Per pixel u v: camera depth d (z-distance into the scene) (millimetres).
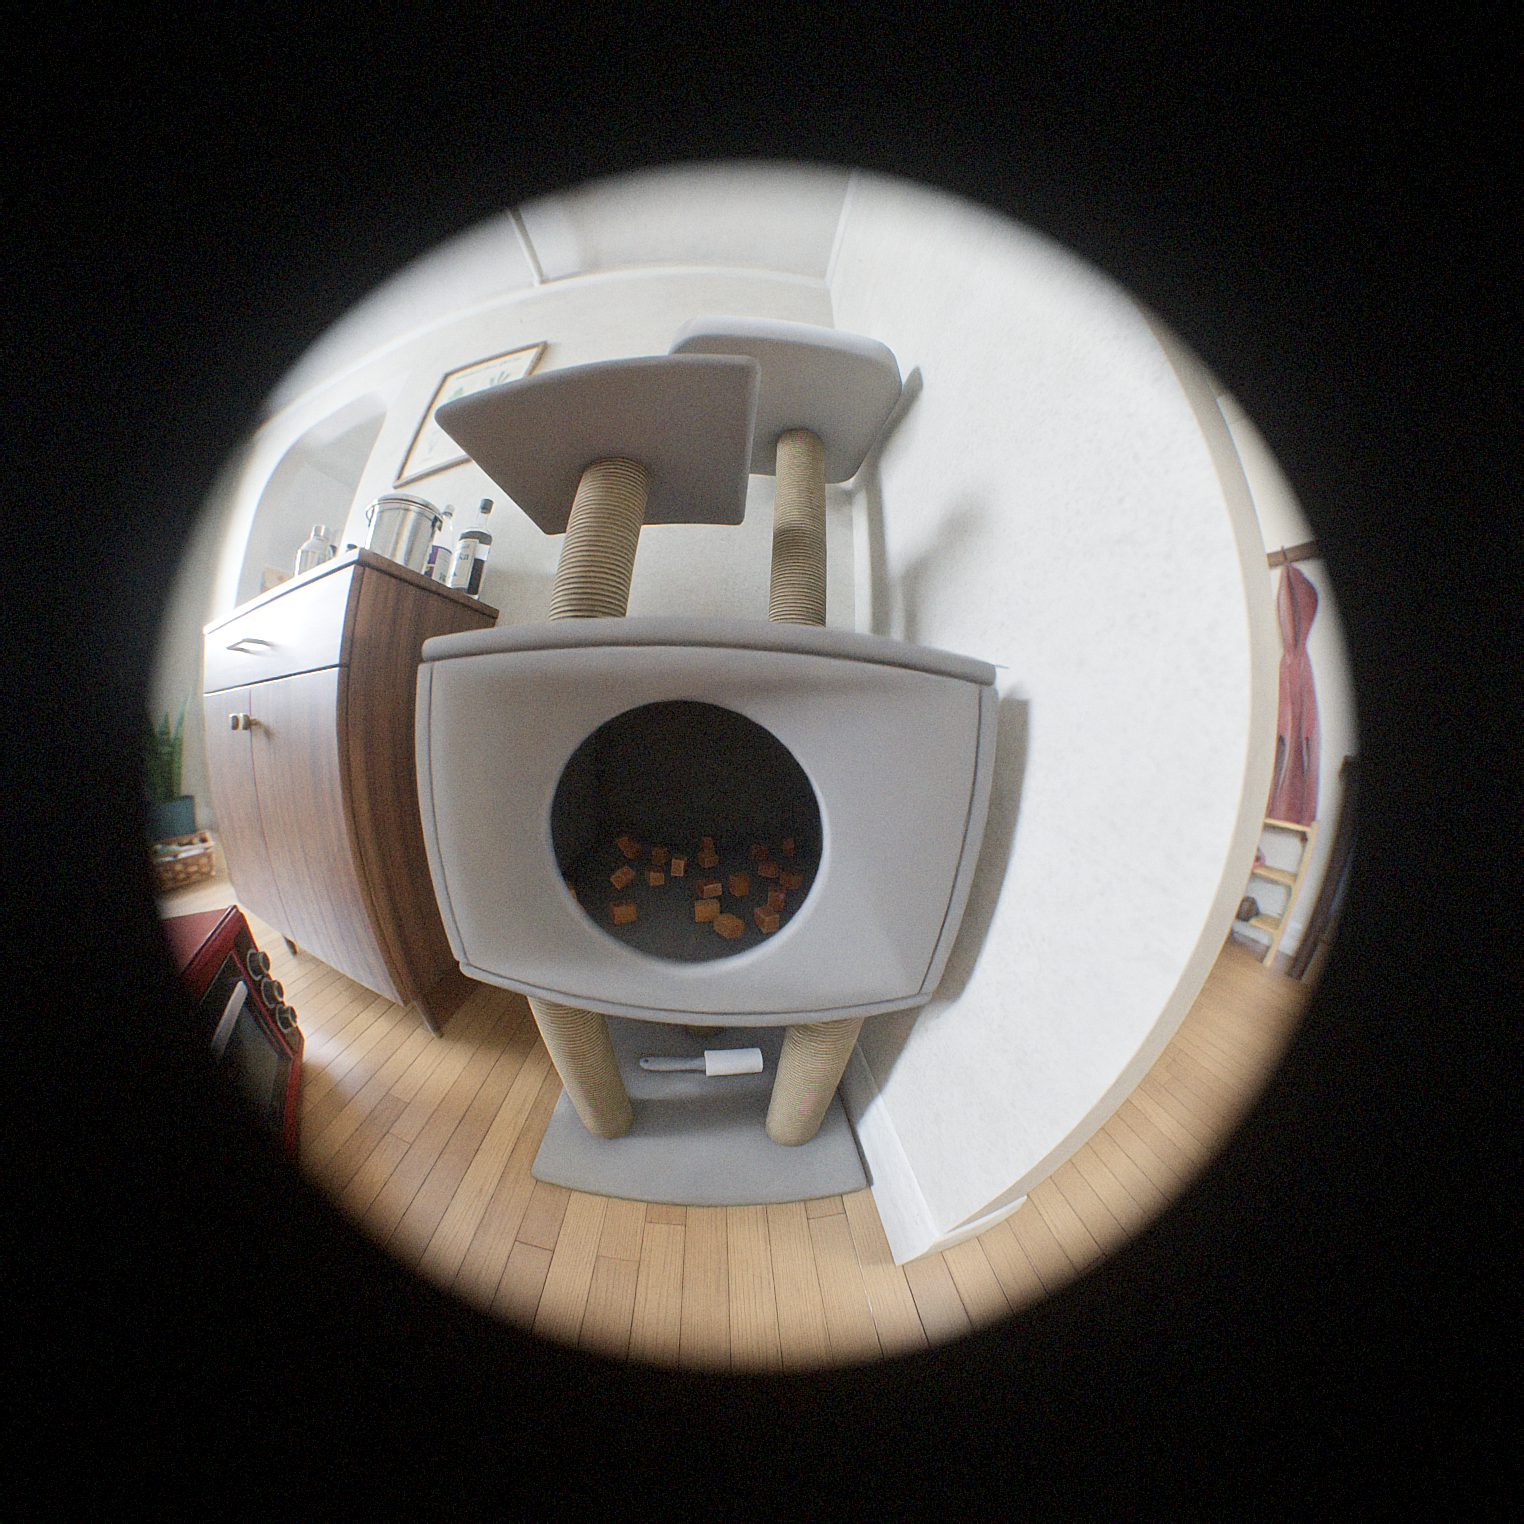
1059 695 189
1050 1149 91
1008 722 251
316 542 278
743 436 245
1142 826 115
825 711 201
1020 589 215
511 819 195
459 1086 305
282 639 204
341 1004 315
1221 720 68
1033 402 126
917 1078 274
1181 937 76
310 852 251
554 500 326
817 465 424
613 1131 298
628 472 271
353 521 479
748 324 218
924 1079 262
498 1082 350
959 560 298
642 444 249
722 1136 334
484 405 143
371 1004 363
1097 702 153
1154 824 107
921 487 340
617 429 220
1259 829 68
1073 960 145
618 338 483
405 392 407
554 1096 366
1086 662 159
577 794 501
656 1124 342
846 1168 269
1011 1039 174
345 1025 280
